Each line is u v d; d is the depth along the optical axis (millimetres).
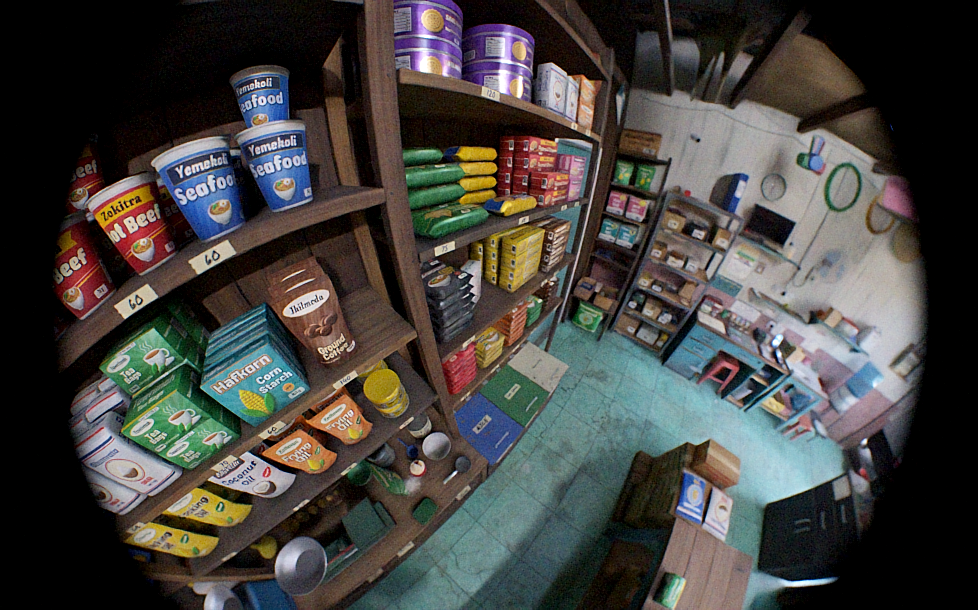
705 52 413
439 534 1060
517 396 1302
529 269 816
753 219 1171
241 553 336
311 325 288
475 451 896
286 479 342
